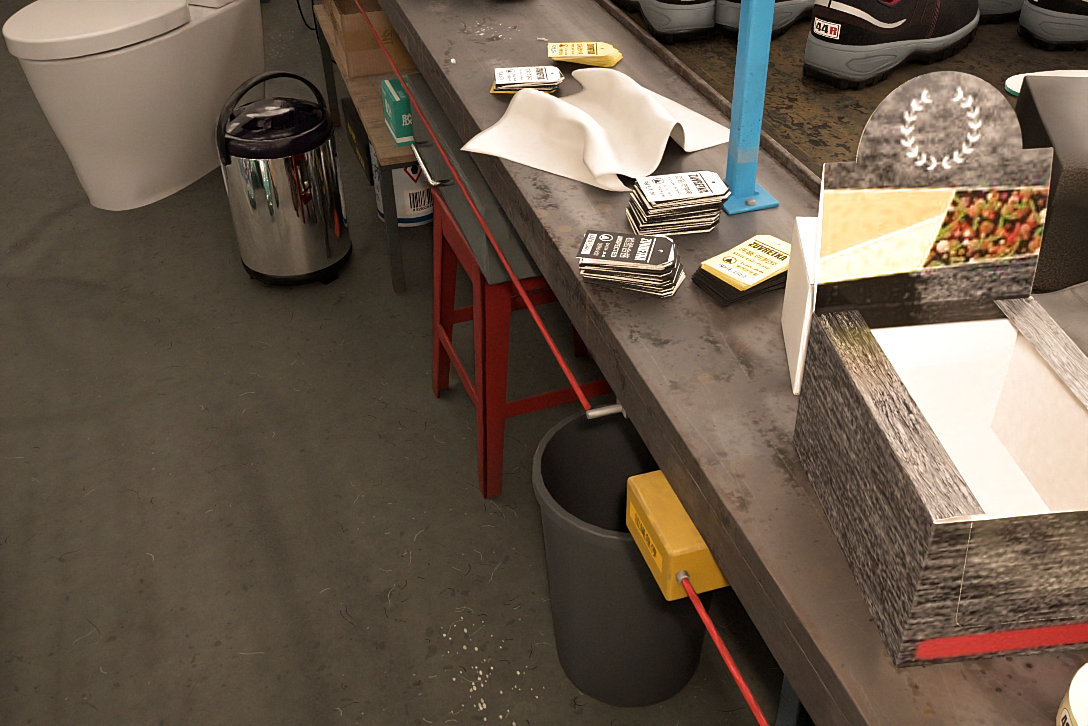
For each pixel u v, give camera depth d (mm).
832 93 1303
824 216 672
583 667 1447
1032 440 725
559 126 1175
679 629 1377
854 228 677
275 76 2197
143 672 1537
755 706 691
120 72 2479
